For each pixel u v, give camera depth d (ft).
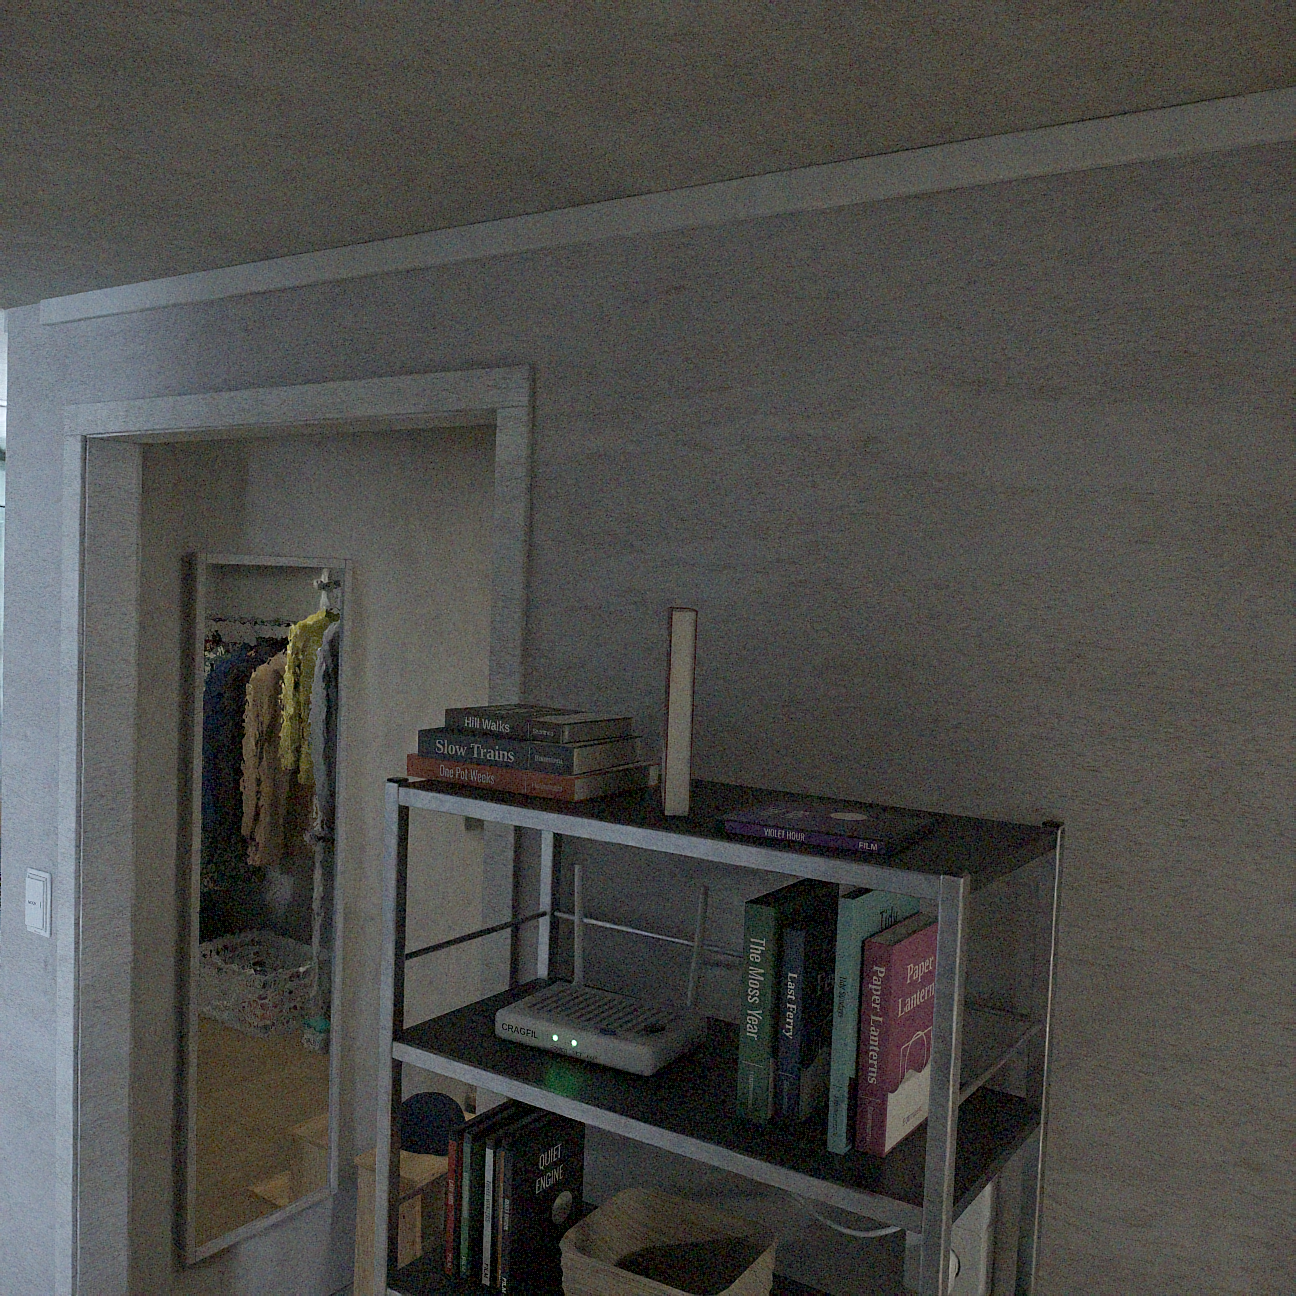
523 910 5.432
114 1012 7.531
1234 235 3.806
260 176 4.893
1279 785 3.768
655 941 5.050
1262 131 3.703
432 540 10.278
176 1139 8.530
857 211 4.498
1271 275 3.752
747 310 4.757
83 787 7.281
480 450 10.699
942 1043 3.316
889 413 4.446
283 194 5.120
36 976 7.599
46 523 7.435
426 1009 10.539
